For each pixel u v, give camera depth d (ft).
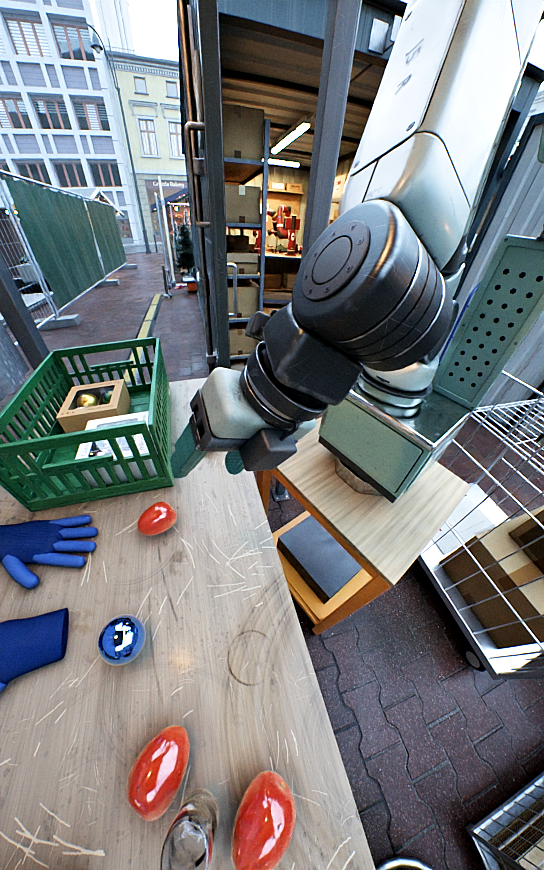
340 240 0.373
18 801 0.656
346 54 1.379
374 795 2.143
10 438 1.363
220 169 1.835
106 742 0.783
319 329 0.415
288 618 1.148
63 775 0.710
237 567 1.326
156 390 1.620
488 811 2.035
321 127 1.628
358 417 1.680
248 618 1.141
